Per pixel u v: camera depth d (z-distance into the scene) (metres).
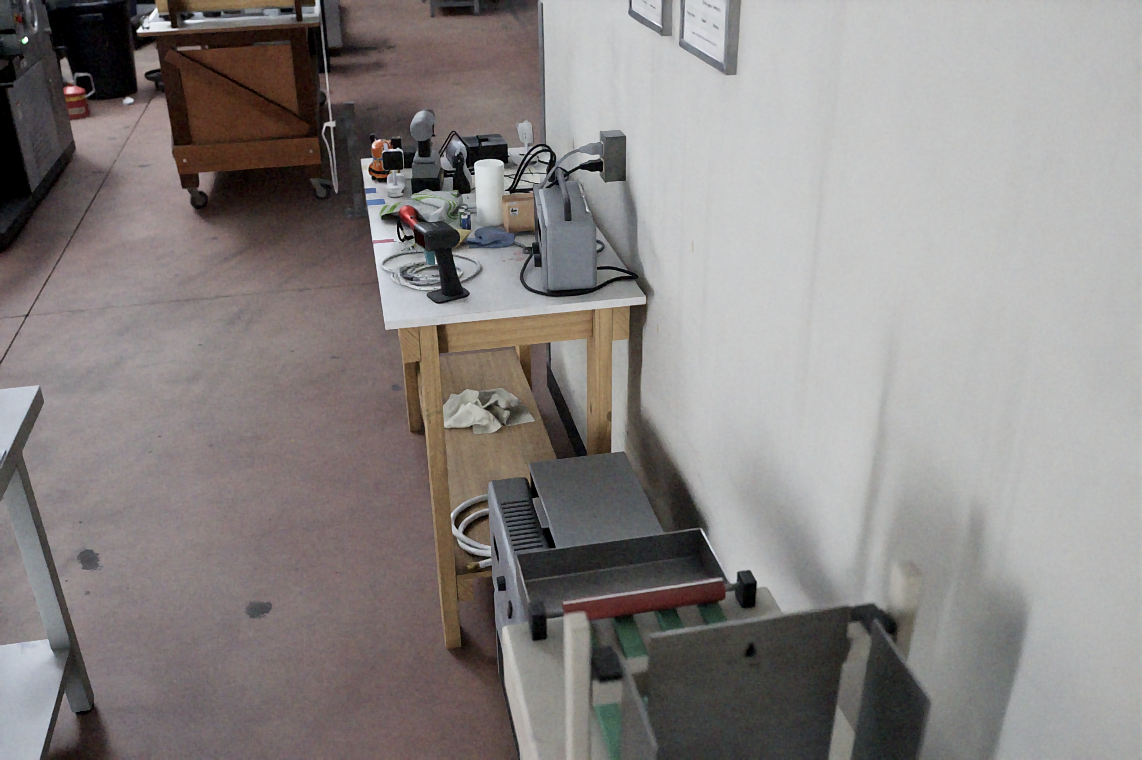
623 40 2.328
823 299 1.463
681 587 1.434
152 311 4.449
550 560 1.606
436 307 2.238
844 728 1.266
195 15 5.414
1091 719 0.977
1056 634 1.018
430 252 2.218
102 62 7.747
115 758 2.320
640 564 1.646
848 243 1.369
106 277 4.789
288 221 5.420
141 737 2.374
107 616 2.740
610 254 2.495
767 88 1.573
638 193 2.345
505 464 2.962
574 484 2.184
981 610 1.147
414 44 9.608
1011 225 1.021
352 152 5.352
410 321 2.190
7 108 5.337
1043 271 0.980
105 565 2.930
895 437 1.301
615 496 2.144
